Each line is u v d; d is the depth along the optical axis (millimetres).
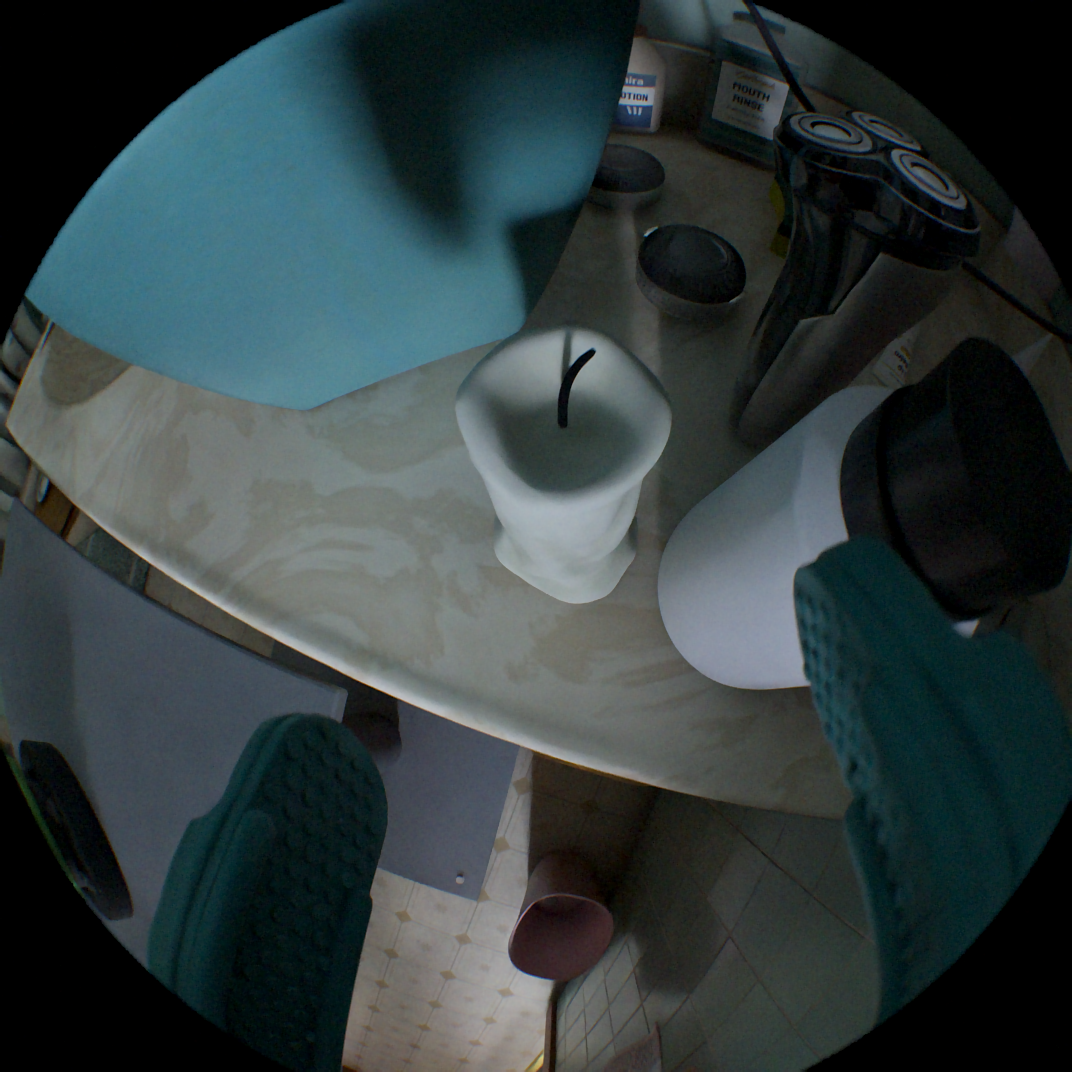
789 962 265
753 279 239
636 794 946
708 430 218
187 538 214
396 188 102
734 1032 239
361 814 68
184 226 74
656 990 452
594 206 255
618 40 61
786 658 109
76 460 233
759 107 203
